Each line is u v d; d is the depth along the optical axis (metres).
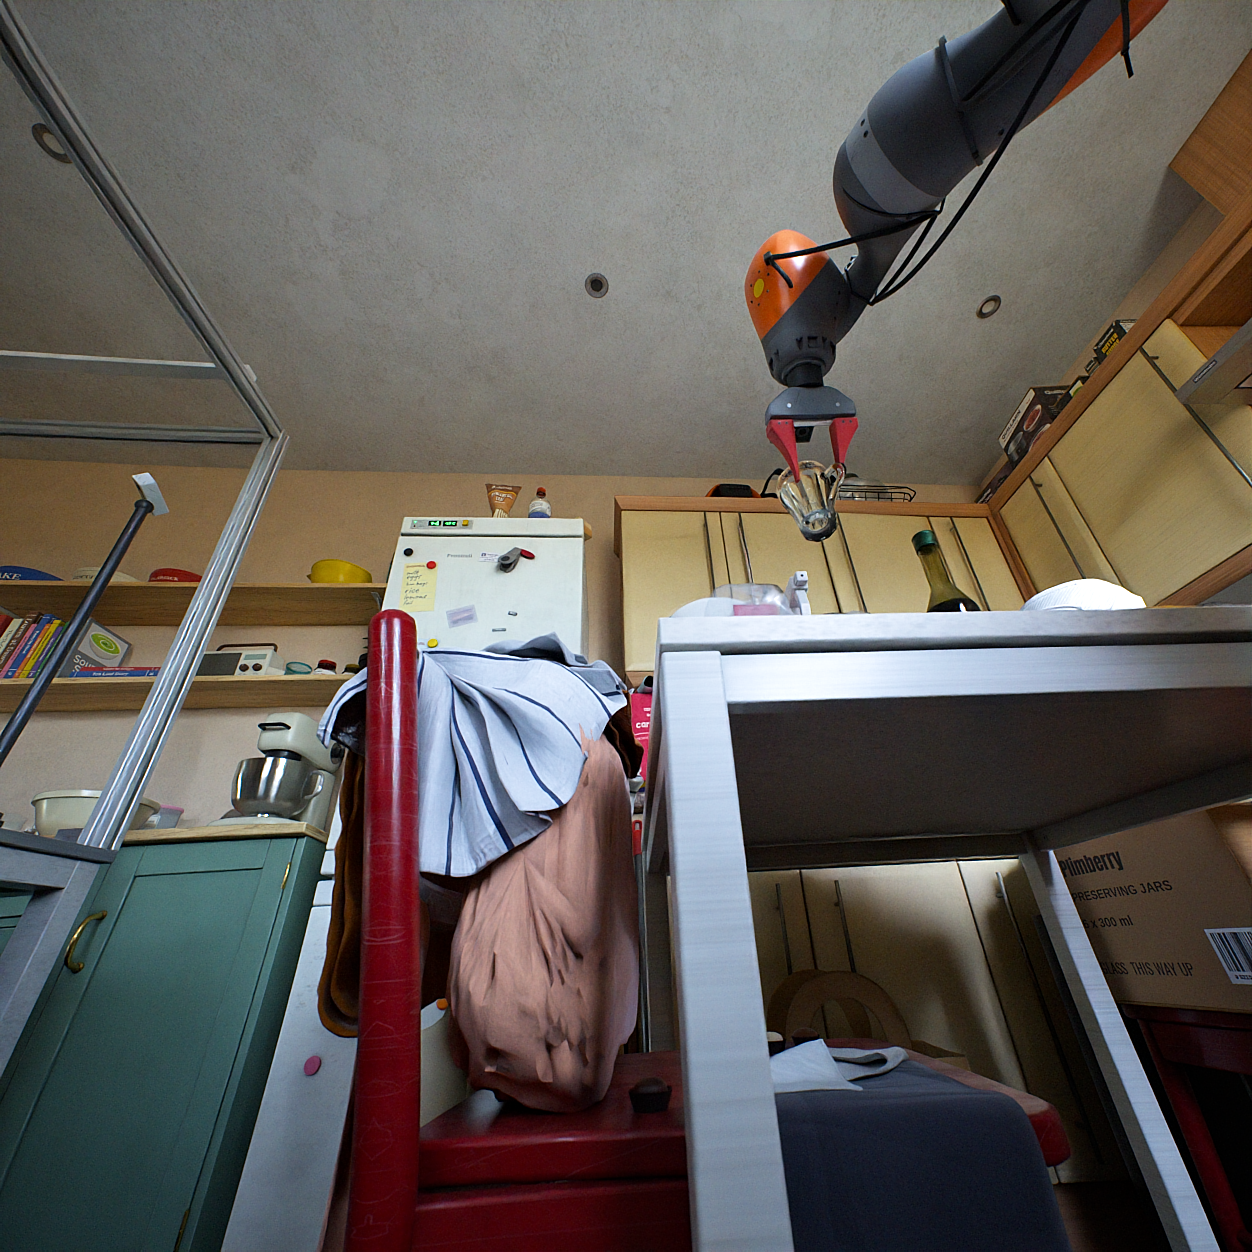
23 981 0.873
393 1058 0.332
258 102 1.562
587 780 0.470
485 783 0.432
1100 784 0.772
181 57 1.491
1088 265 2.040
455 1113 0.410
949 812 0.876
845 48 1.527
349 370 2.216
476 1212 0.316
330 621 2.200
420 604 1.553
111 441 1.486
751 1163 0.247
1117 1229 1.100
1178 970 0.840
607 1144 0.335
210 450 2.507
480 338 2.134
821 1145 0.318
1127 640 0.407
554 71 1.529
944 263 1.997
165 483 2.517
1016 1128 0.317
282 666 2.043
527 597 1.595
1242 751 0.663
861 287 0.812
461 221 1.805
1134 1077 0.858
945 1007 1.208
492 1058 0.378
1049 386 2.242
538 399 2.376
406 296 1.990
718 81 1.562
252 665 1.954
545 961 0.392
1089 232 1.949
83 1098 1.160
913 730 0.545
